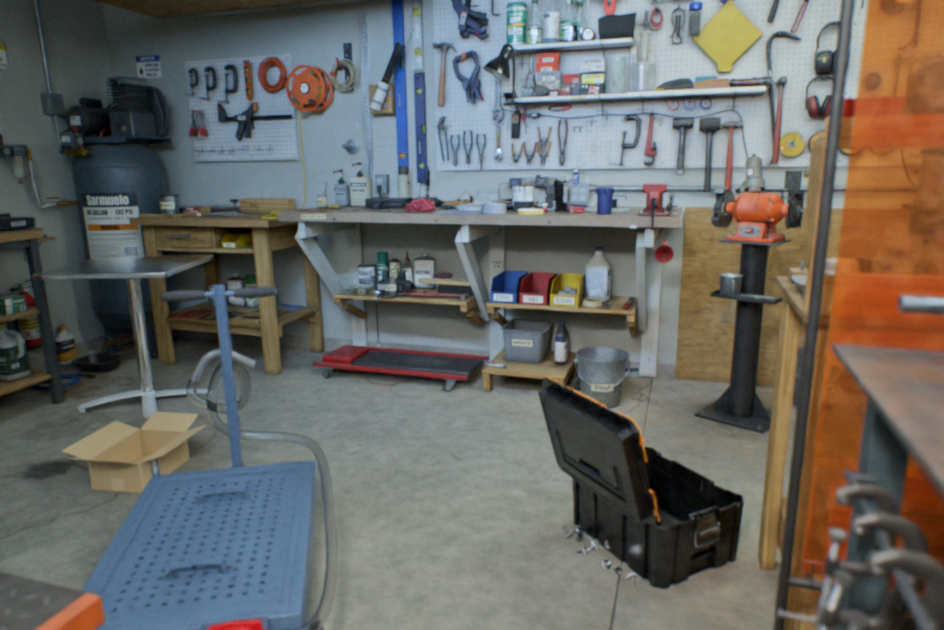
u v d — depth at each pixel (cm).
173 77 415.0
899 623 78.8
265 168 409.2
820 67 296.2
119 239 392.0
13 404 334.7
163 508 195.6
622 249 352.6
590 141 342.9
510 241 370.8
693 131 326.5
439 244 384.5
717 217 290.8
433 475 252.5
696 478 209.8
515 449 274.6
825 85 304.8
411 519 221.3
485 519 220.8
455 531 213.8
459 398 335.4
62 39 394.0
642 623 170.0
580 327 369.4
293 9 379.9
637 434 165.5
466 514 224.1
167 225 376.5
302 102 376.8
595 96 323.9
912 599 65.4
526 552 201.7
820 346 137.9
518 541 207.6
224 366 214.5
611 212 309.2
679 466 215.7
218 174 420.8
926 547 76.0
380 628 169.4
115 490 243.2
